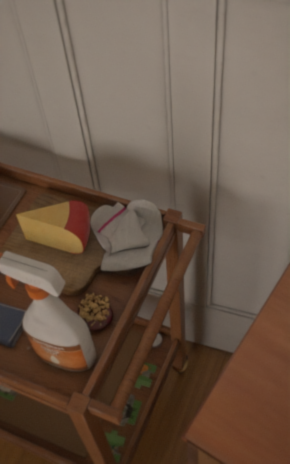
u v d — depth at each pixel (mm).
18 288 1036
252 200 1151
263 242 1248
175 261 1170
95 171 1233
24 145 1253
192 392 1644
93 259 1041
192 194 1179
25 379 929
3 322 975
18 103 1150
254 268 1338
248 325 1537
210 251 1327
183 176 1144
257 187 1116
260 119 979
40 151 1251
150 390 1409
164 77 975
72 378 924
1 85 1125
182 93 975
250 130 1006
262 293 1412
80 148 1180
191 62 918
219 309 1531
